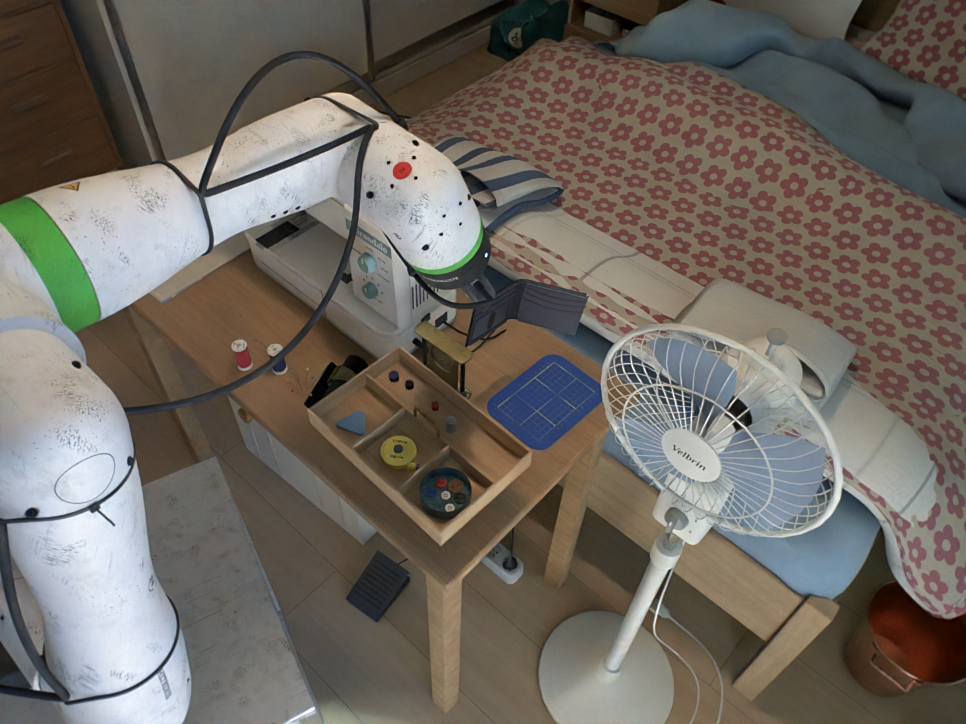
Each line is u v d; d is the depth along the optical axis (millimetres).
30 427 498
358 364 1205
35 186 2446
